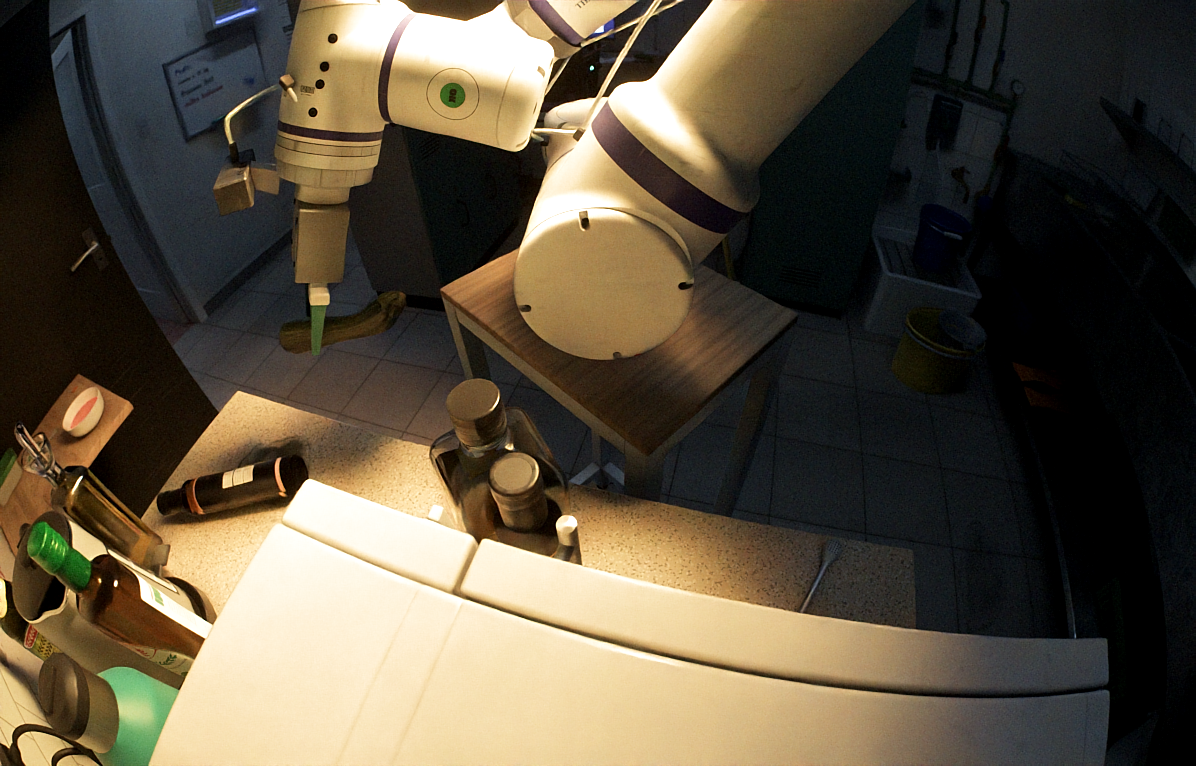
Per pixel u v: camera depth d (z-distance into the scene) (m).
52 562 0.186
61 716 0.118
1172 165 0.838
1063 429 1.396
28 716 0.185
